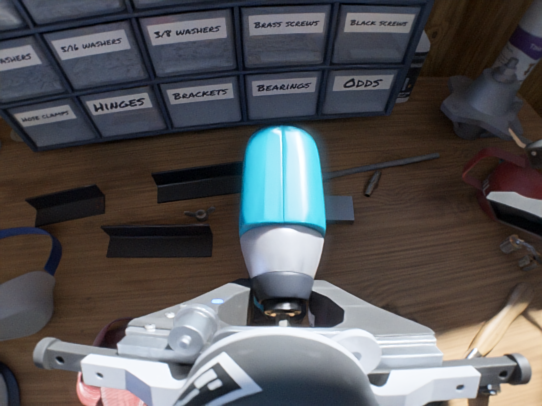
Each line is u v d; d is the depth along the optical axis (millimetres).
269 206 175
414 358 102
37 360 101
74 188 388
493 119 412
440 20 559
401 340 110
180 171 406
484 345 301
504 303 331
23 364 296
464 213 408
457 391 94
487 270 363
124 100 359
